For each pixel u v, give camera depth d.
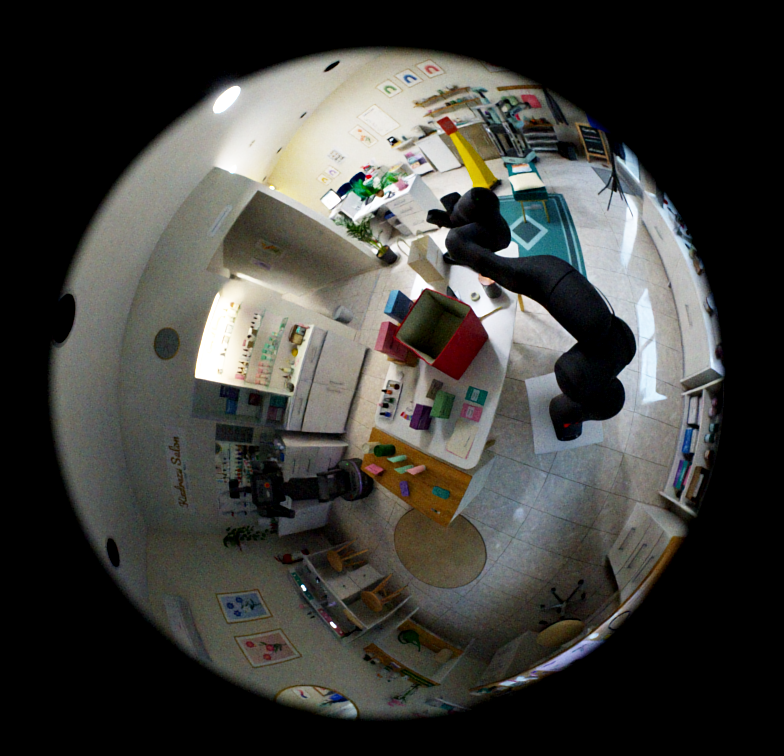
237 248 2.533
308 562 1.567
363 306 2.876
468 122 0.877
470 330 0.722
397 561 1.649
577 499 0.794
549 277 0.225
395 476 1.077
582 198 0.702
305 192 3.718
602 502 0.628
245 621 0.553
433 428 0.973
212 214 0.950
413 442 1.035
